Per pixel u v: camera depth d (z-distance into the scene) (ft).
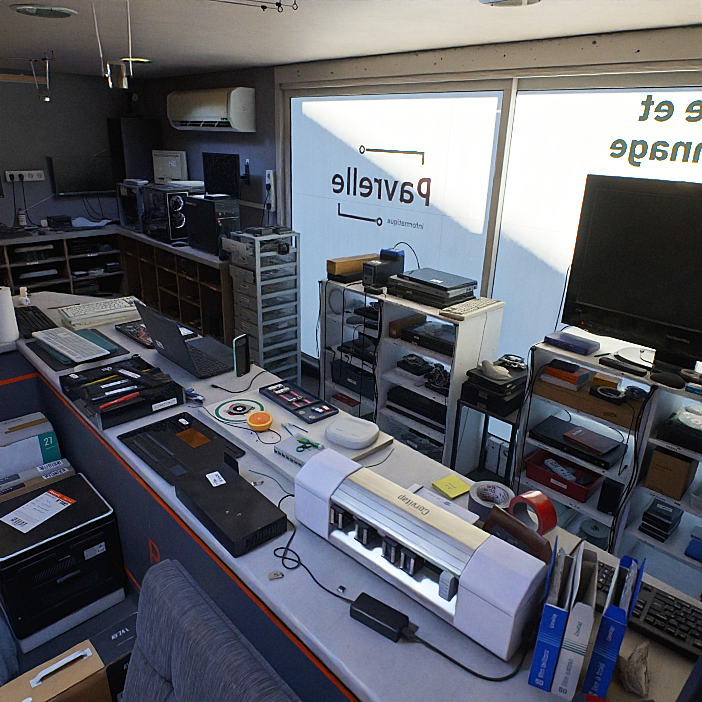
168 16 7.102
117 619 6.943
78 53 10.985
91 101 15.929
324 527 4.058
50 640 6.619
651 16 6.204
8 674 6.181
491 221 9.322
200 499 4.359
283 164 12.977
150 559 6.227
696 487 6.782
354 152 11.324
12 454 7.374
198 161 15.634
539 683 3.077
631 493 7.124
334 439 5.336
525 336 9.610
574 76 7.949
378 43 8.830
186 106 14.050
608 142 7.877
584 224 7.315
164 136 16.740
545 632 2.949
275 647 4.328
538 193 8.827
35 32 8.539
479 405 8.689
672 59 6.797
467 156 9.426
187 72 14.359
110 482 6.695
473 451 10.091
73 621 6.768
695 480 7.207
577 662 2.927
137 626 4.324
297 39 8.670
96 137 16.302
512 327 9.758
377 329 10.180
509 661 3.249
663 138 7.357
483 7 6.099
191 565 5.287
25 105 14.834
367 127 10.910
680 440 6.583
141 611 4.270
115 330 8.314
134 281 16.426
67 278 15.330
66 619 6.690
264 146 13.263
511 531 4.066
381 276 10.130
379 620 3.385
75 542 6.472
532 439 8.088
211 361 7.173
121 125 15.680
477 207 9.519
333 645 3.321
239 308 12.425
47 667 4.749
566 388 7.605
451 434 9.347
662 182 6.518
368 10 6.446
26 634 6.351
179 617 3.937
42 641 6.541
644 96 7.403
